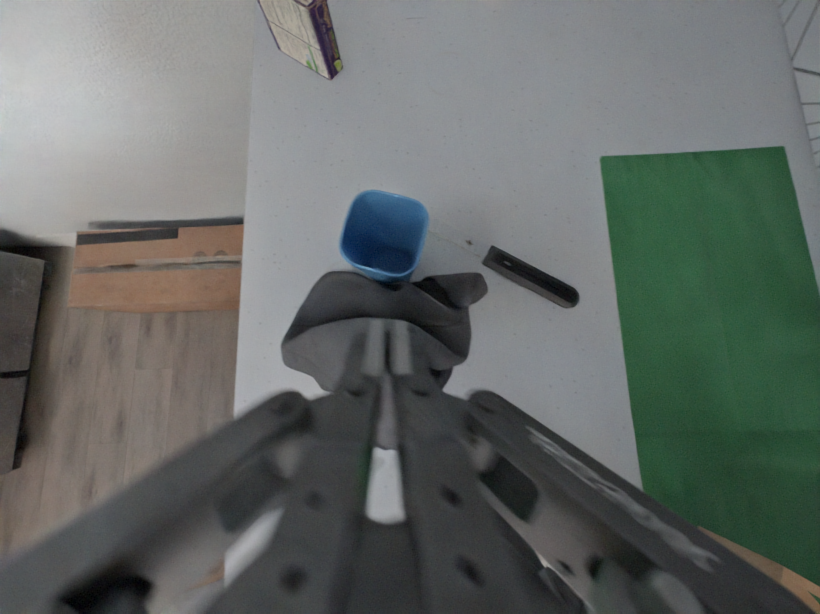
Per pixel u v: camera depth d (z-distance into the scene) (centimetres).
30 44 42.2
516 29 32.6
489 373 27.4
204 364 118.7
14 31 40.4
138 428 115.7
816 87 29.4
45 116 55.3
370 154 30.8
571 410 26.8
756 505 25.3
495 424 6.2
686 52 31.8
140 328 121.3
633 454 26.2
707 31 32.1
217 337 120.2
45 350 120.7
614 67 31.7
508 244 29.1
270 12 28.1
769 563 19.2
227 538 5.5
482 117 31.1
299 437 6.2
